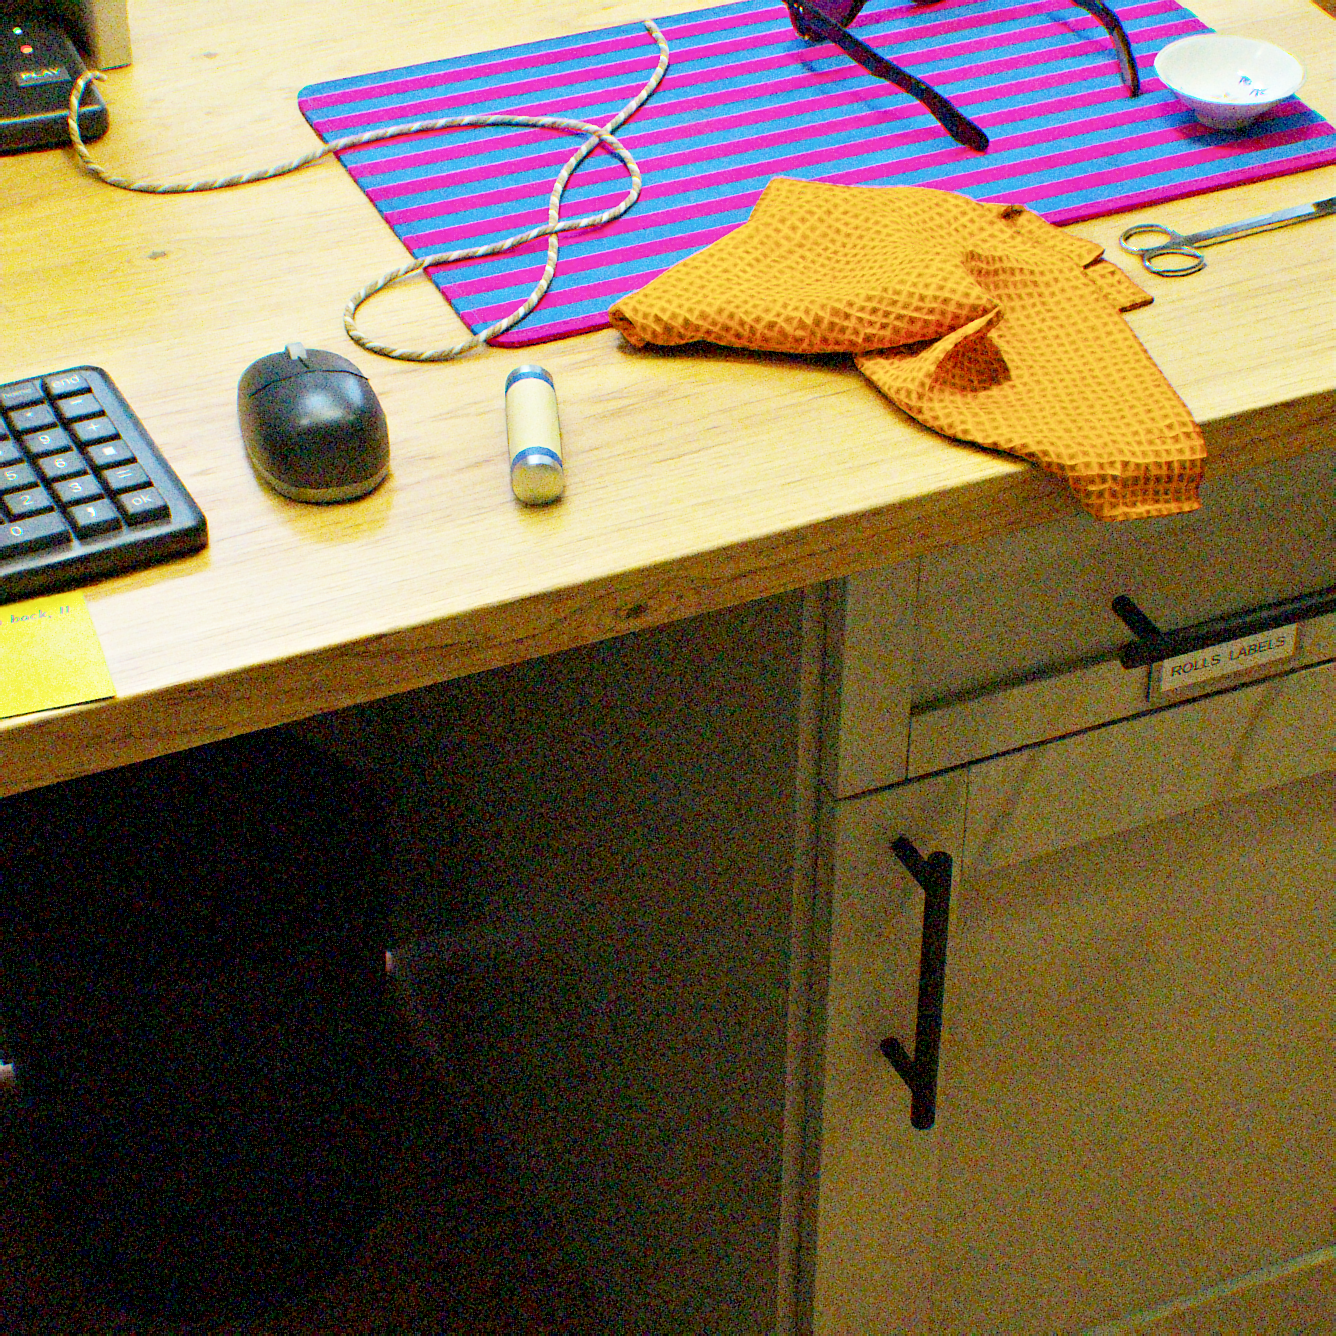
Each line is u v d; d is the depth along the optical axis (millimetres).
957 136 1798
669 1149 1990
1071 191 1765
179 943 2279
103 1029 2030
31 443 1540
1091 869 1785
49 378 1579
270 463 1545
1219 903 1842
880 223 1685
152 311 1674
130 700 1436
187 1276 2157
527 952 2145
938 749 1680
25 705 1428
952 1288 1924
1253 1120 1955
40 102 1796
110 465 1532
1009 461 1578
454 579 1502
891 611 1617
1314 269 1713
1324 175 1788
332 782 2177
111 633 1469
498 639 1501
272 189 1769
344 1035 2097
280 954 2279
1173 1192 1961
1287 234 1740
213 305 1679
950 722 1673
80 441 1543
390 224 1738
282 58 1881
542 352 1649
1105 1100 1891
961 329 1600
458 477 1564
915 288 1616
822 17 1837
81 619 1475
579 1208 2177
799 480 1565
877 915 1725
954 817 1710
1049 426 1586
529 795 2065
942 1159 1861
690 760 1805
